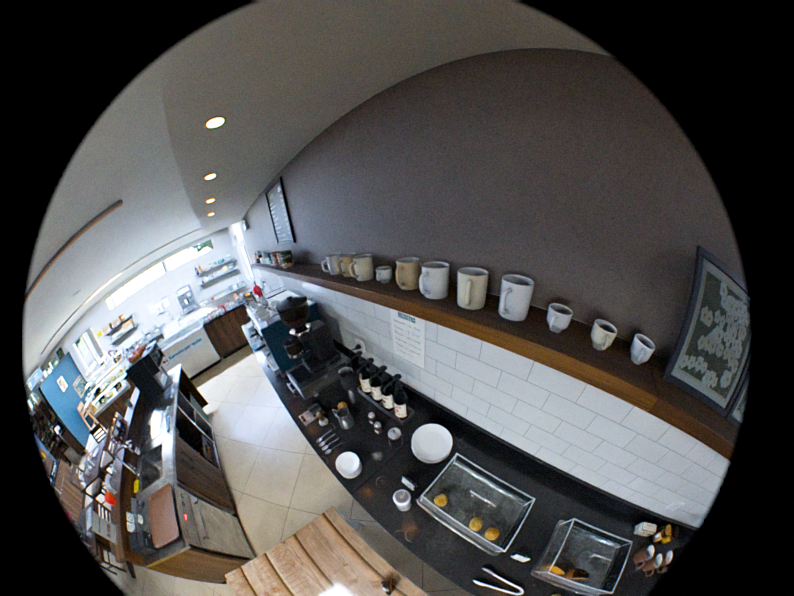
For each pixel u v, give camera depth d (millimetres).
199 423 1897
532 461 713
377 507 736
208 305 4394
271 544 1074
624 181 162
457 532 584
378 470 893
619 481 377
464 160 421
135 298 2967
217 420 2269
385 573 573
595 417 448
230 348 3606
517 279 452
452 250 616
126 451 671
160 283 3488
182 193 1044
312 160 827
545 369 553
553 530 460
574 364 315
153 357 1417
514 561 419
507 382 694
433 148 453
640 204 157
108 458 876
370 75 294
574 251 350
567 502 537
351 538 733
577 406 497
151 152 305
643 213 162
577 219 306
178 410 1448
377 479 850
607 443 421
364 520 1316
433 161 481
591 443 478
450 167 460
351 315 1321
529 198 367
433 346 907
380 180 649
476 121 322
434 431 978
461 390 905
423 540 590
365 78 307
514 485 701
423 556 532
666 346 210
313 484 1603
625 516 306
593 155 185
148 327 3493
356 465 851
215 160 536
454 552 524
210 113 223
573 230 327
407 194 612
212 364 3385
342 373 1381
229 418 2303
